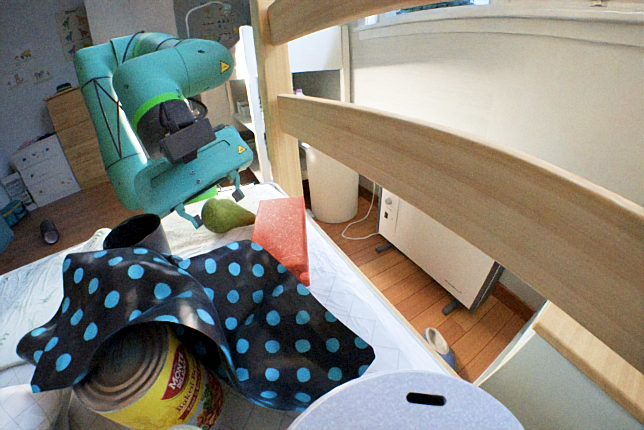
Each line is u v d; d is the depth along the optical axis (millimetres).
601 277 87
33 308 223
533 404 234
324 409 64
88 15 1303
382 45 921
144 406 94
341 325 216
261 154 1183
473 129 714
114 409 82
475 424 53
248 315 229
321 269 305
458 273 733
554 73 417
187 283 162
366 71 1080
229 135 383
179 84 351
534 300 653
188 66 346
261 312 217
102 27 1433
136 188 296
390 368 194
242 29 844
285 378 189
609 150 358
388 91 1007
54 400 117
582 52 333
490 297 804
